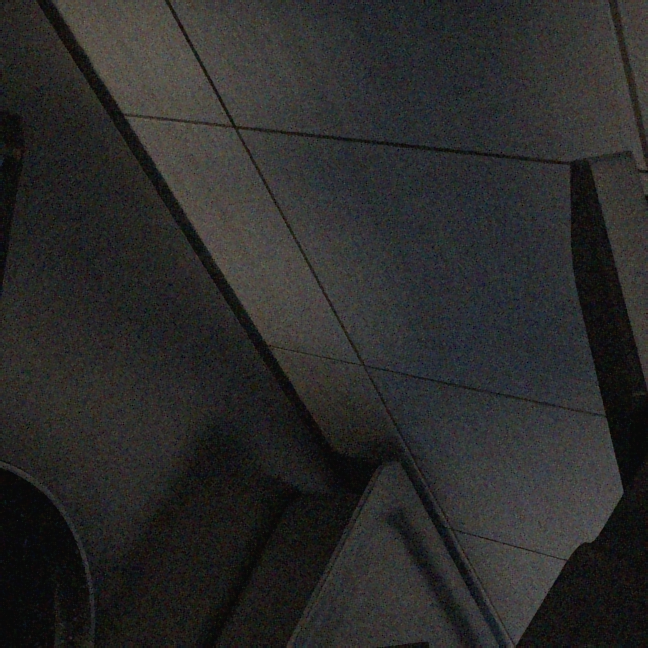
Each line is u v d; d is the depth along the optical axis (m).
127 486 0.748
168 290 0.738
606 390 0.167
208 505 0.815
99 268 0.689
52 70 0.633
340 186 0.669
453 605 0.965
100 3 0.632
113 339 0.711
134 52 0.653
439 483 0.918
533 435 0.798
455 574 0.955
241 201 0.724
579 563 0.130
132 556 0.766
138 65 0.660
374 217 0.679
